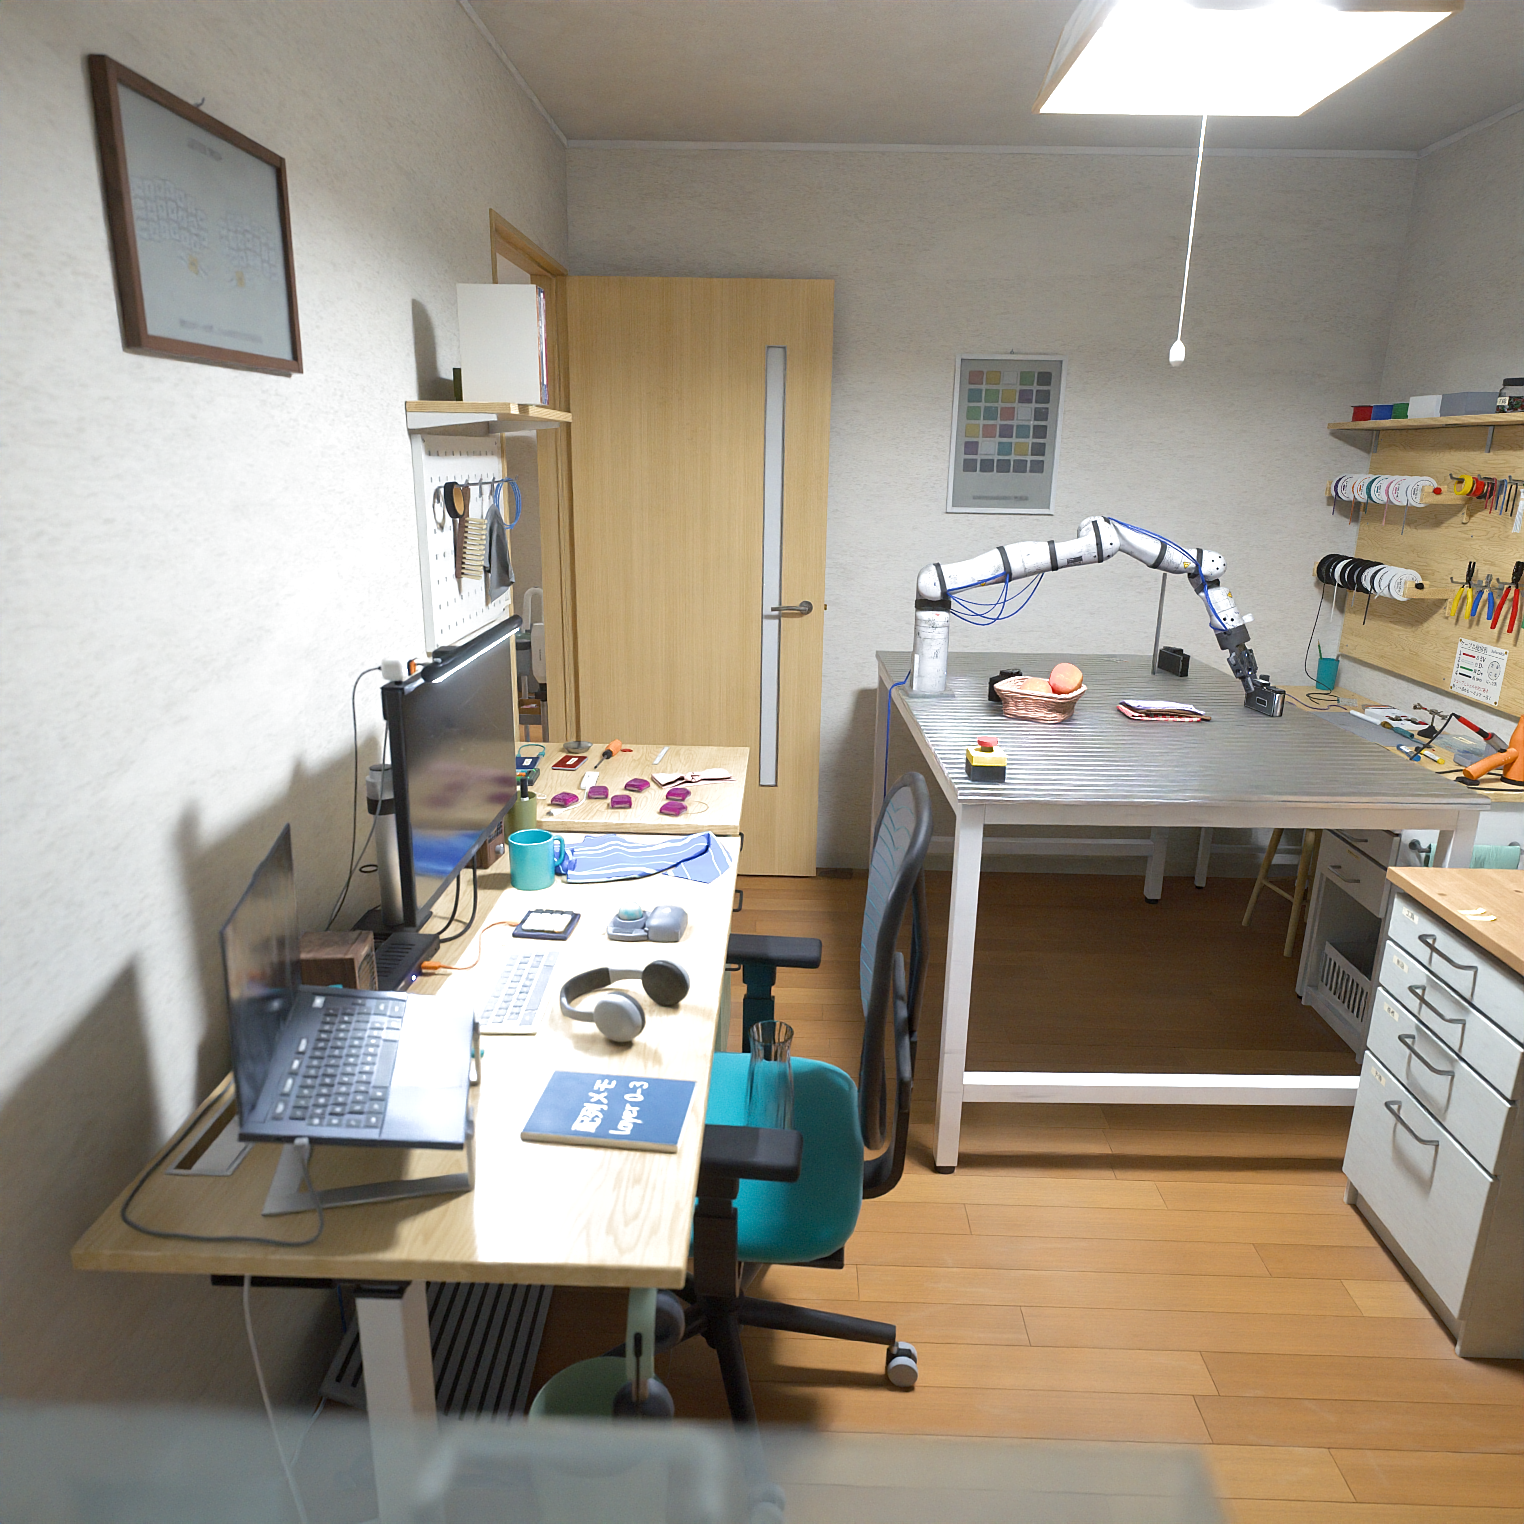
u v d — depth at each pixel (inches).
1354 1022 109.30
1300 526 140.72
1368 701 134.93
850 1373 70.01
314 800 64.85
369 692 73.02
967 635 145.68
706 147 129.65
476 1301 70.70
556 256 126.92
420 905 55.75
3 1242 39.52
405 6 76.78
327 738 66.49
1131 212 130.89
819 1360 70.97
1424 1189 75.29
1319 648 140.62
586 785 94.15
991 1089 87.34
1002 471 139.29
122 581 45.68
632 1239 41.82
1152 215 130.93
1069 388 136.65
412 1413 45.97
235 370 54.54
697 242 132.91
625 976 61.05
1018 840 142.62
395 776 53.07
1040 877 153.24
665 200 131.68
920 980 59.51
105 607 44.58
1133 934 135.40
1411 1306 76.41
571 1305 75.16
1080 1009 116.75
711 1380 69.29
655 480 136.55
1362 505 136.20
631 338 131.92
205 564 52.15
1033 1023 113.69
